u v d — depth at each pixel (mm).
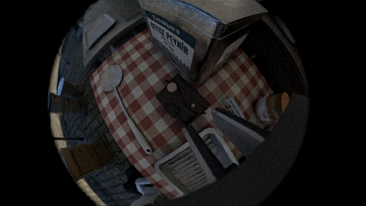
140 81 311
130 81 312
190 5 79
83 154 544
